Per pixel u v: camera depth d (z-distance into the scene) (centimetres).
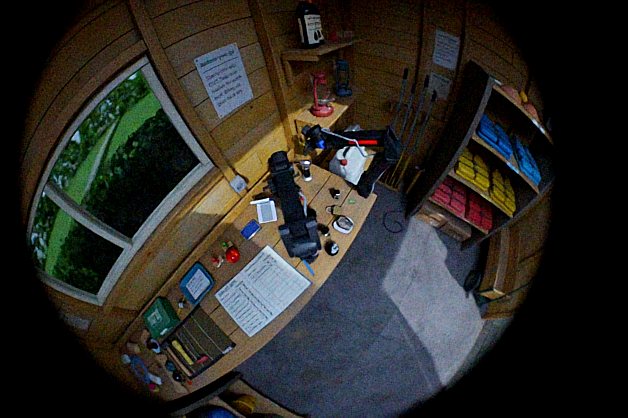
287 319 54.0
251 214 91.0
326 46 60.3
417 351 54.8
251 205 94.7
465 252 96.7
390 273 119.9
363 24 89.0
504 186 47.0
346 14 86.9
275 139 104.0
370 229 153.0
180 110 47.4
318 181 95.8
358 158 111.4
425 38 60.4
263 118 88.3
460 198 90.1
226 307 59.5
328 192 90.0
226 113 69.1
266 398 47.3
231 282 67.5
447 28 42.2
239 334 50.6
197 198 67.9
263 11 46.6
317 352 87.3
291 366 80.0
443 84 78.7
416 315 83.0
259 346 46.1
